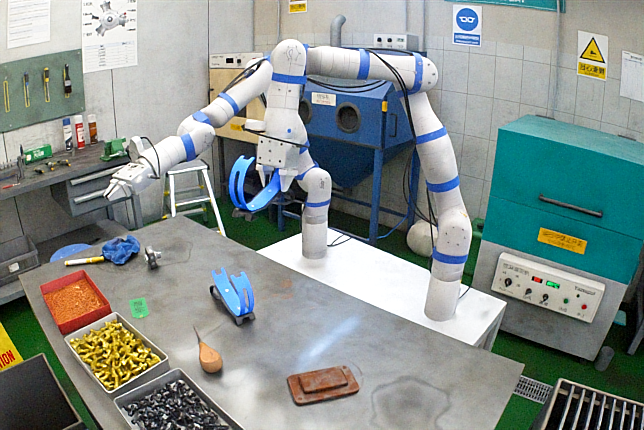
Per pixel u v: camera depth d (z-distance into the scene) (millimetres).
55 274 1066
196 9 3197
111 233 2773
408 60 874
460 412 650
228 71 3194
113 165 2309
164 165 906
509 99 2420
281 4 3440
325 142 2751
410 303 1201
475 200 2811
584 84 2025
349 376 753
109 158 2277
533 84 2271
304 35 3386
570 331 1691
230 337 876
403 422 643
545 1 2005
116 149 2248
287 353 832
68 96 2536
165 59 3130
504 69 2376
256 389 728
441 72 2694
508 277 1814
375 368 785
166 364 749
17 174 2075
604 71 1895
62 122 2571
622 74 1811
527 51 2223
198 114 1016
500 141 1737
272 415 666
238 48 3695
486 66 2455
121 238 1273
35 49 2214
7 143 2243
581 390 648
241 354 824
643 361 1567
